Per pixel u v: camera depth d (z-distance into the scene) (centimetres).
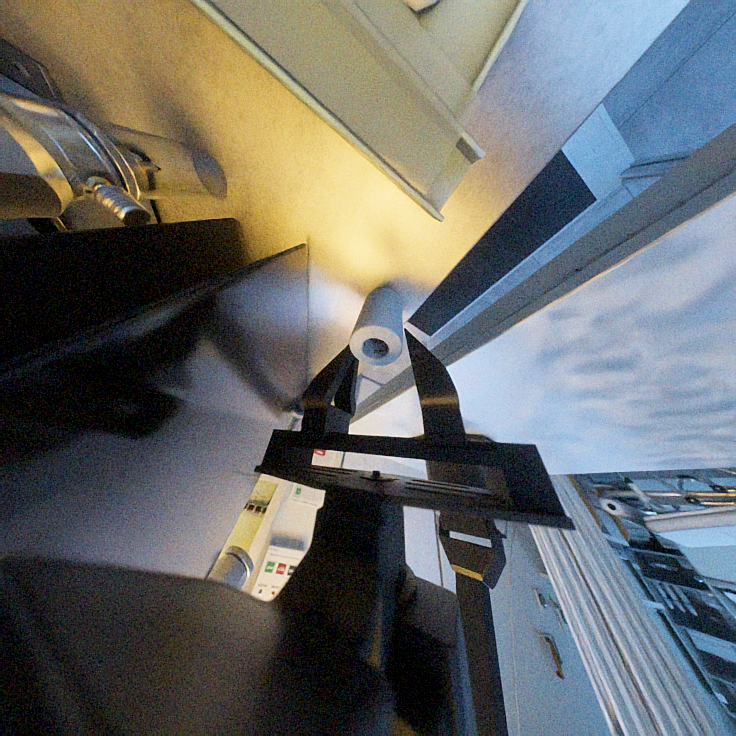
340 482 7.4
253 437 16.2
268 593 70.9
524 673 96.8
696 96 49.6
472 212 11.8
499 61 8.0
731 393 16.0
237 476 15.5
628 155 50.9
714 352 13.6
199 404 8.7
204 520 12.4
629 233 11.3
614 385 17.7
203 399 8.8
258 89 9.8
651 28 7.0
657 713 68.4
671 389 16.8
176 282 11.5
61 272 7.2
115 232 8.3
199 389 8.4
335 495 6.7
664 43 45.5
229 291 8.3
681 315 12.3
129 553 7.5
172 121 11.3
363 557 5.2
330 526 5.9
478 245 64.1
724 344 13.1
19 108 6.0
